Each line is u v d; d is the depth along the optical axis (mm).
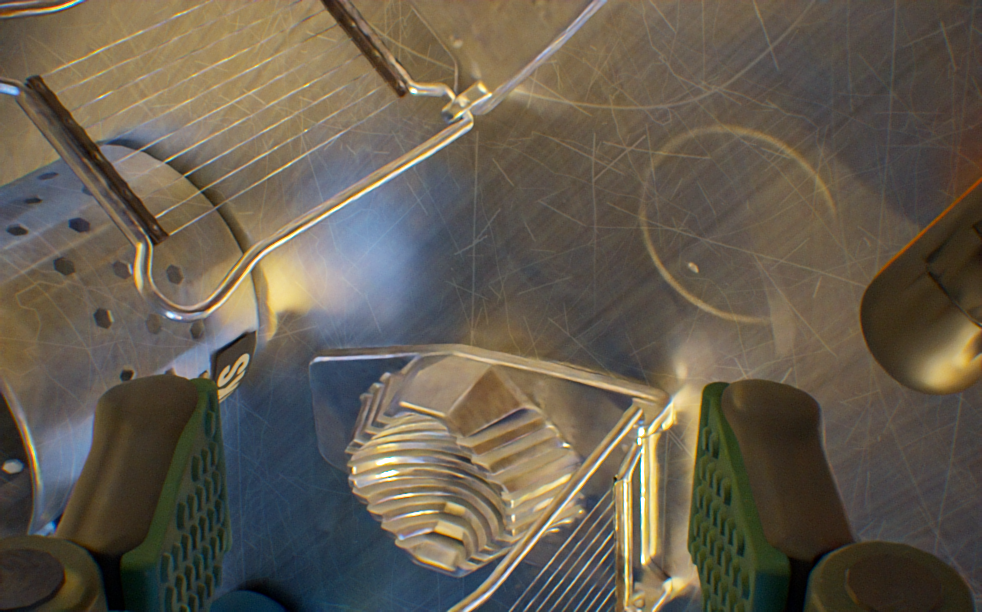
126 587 156
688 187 415
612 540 478
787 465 168
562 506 402
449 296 475
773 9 381
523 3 412
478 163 447
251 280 512
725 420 177
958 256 337
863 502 430
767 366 427
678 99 405
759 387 180
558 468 468
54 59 519
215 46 480
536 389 468
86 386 455
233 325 507
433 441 489
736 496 166
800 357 420
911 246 349
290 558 570
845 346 411
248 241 510
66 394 449
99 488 165
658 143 414
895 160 382
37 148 543
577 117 423
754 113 396
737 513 165
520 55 419
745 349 428
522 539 389
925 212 383
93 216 480
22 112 539
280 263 506
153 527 160
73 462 458
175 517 164
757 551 157
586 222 437
